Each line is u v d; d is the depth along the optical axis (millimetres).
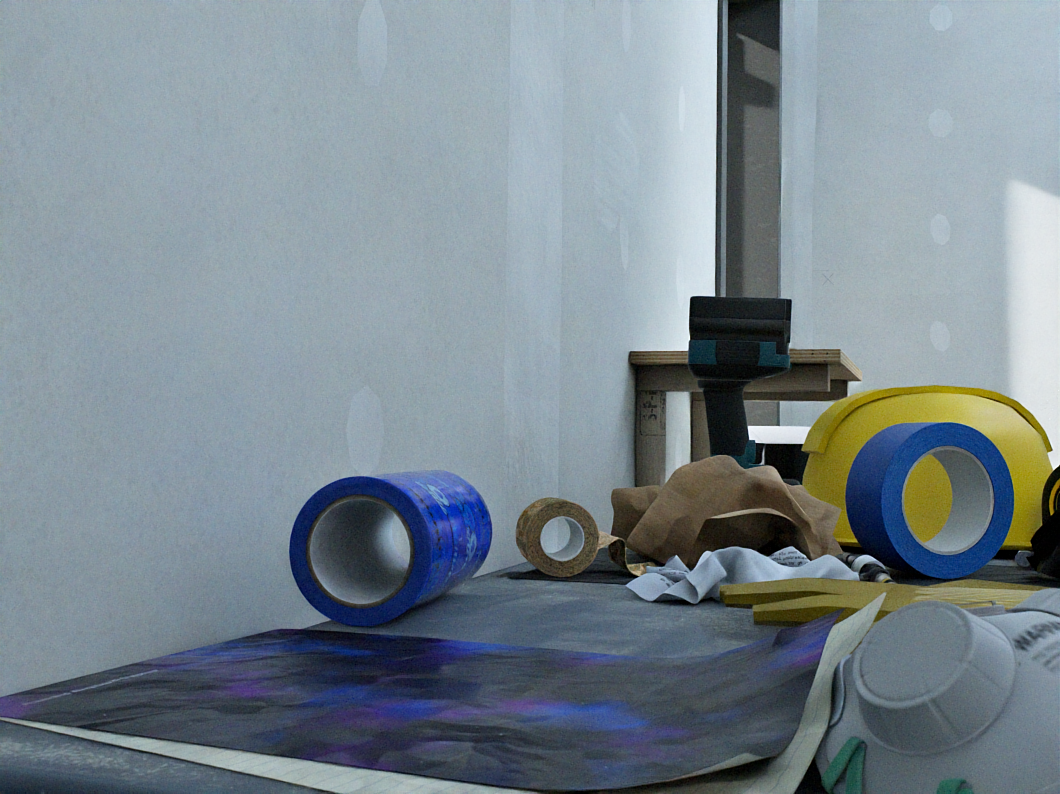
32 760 369
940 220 3368
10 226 563
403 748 382
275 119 791
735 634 626
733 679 455
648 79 1842
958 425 886
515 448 1251
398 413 976
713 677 469
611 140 1628
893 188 3412
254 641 579
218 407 728
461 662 525
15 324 566
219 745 384
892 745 324
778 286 3347
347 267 889
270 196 785
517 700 451
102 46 625
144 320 659
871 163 3434
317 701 445
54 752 379
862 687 329
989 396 1135
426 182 1029
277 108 793
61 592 597
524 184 1277
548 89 1356
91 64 617
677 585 737
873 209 3428
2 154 558
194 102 703
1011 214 3308
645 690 467
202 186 711
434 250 1046
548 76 1356
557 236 1391
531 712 432
